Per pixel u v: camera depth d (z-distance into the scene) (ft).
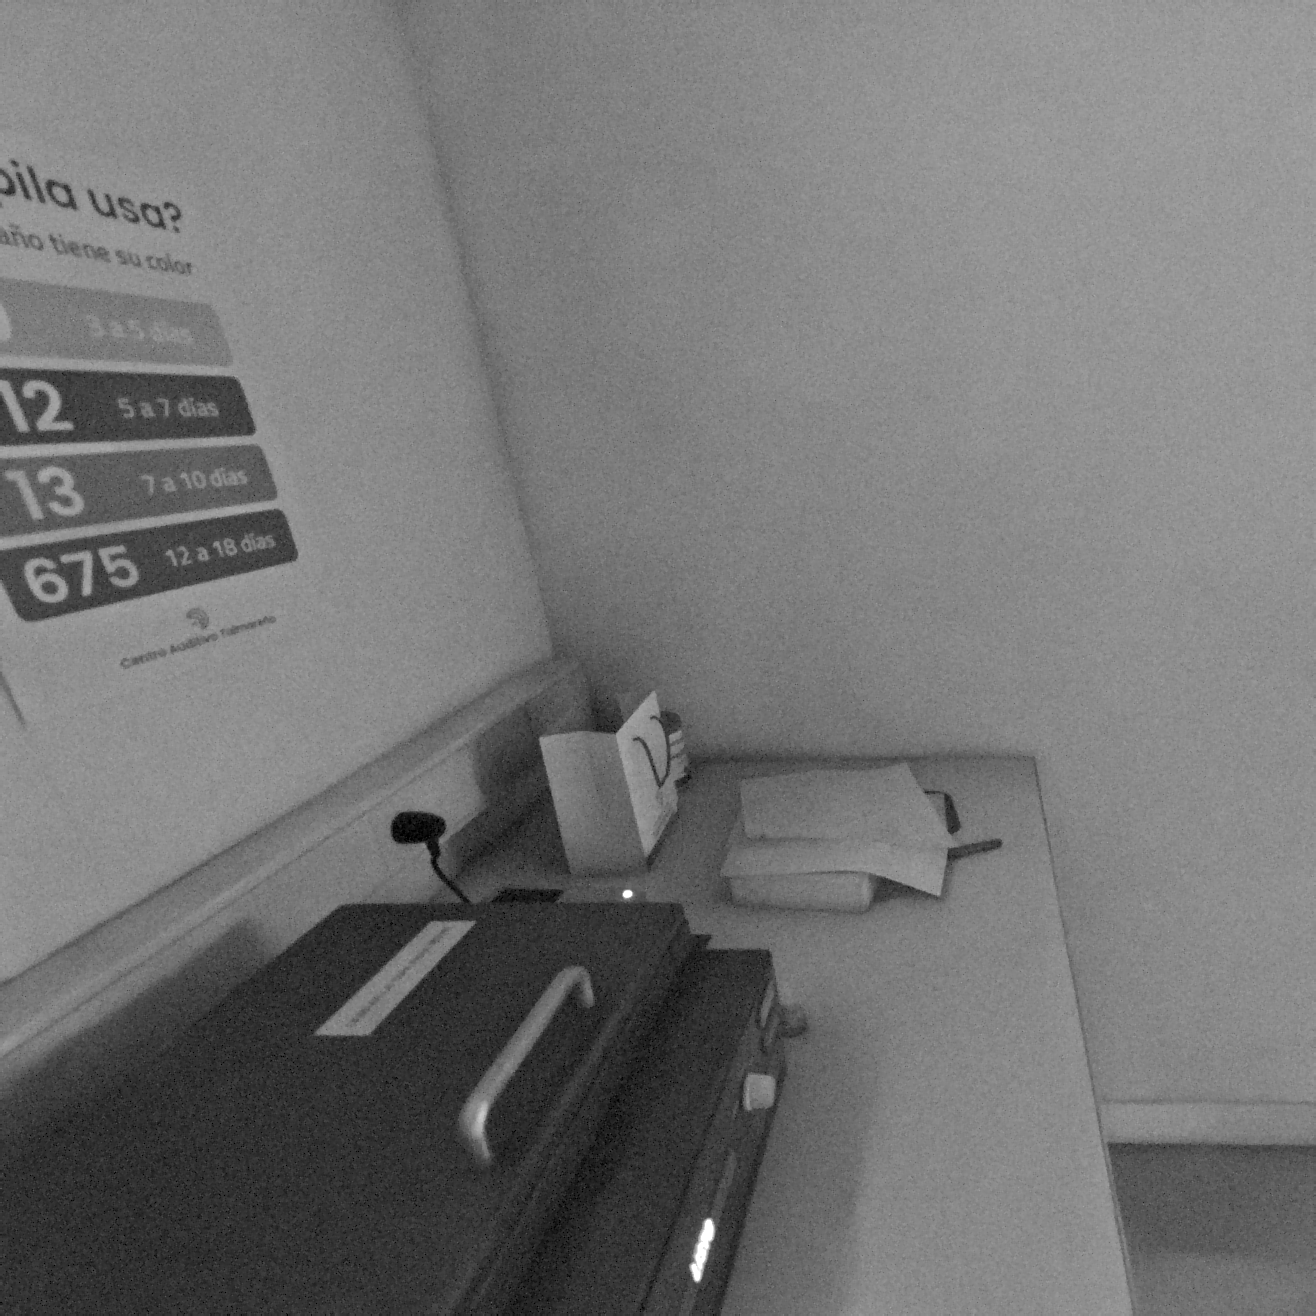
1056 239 3.417
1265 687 4.082
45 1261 1.237
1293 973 4.699
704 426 3.759
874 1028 2.417
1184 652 4.037
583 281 3.563
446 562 3.373
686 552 3.977
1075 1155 1.981
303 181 2.717
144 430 2.150
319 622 2.696
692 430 3.768
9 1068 1.635
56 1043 1.719
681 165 3.387
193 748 2.258
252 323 2.501
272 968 1.897
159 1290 1.188
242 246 2.477
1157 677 4.091
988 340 3.570
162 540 2.185
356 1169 1.370
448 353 3.442
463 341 3.548
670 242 3.492
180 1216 1.300
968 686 4.158
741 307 3.570
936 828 3.520
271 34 2.614
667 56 3.253
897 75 3.238
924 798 3.797
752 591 4.032
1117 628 4.010
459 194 3.465
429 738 3.110
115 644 2.055
